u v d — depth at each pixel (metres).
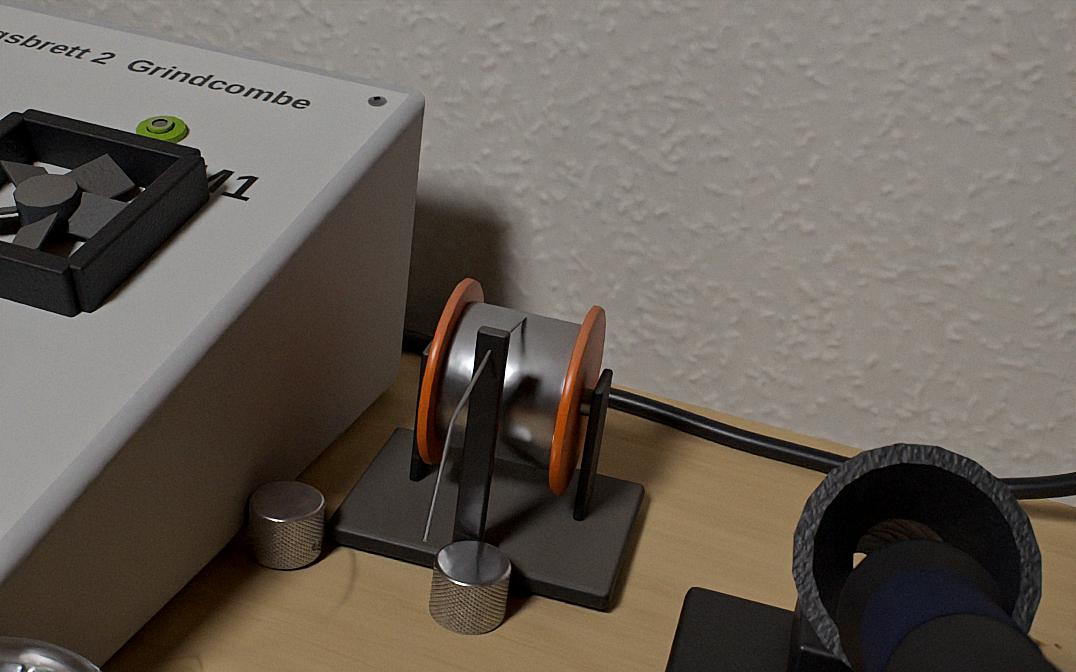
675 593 0.360
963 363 0.442
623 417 0.449
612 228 0.465
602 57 0.445
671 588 0.362
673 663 0.314
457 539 0.346
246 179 0.360
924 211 0.429
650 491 0.407
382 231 0.393
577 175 0.463
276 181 0.359
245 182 0.358
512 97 0.460
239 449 0.336
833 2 0.415
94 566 0.281
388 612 0.336
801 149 0.435
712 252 0.457
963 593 0.179
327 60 0.478
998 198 0.420
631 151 0.453
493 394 0.328
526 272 0.482
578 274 0.476
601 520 0.374
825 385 0.460
